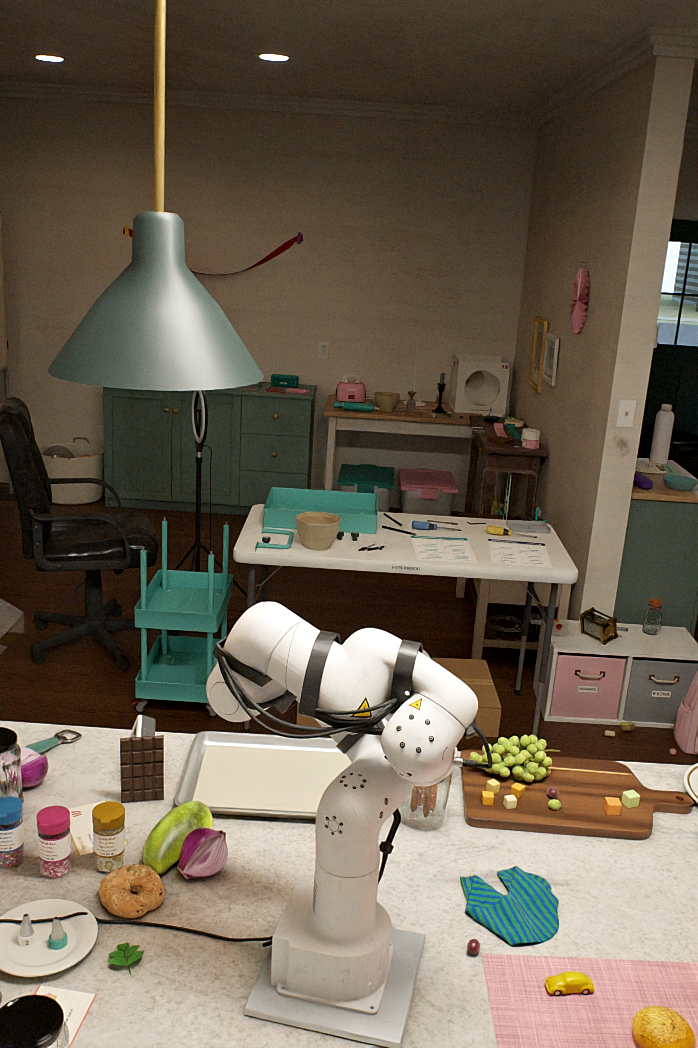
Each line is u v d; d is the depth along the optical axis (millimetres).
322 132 5946
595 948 1306
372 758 1194
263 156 5996
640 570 4076
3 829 1368
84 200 6098
